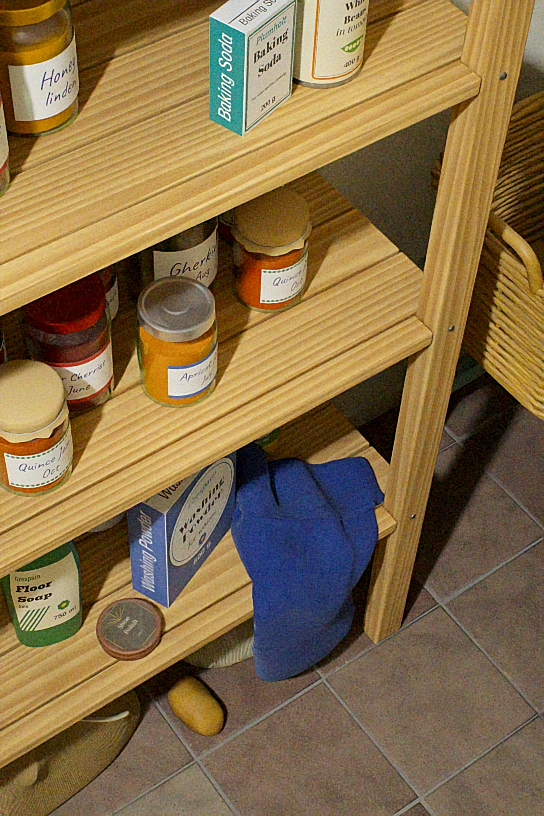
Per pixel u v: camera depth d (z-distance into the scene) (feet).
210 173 3.637
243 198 3.641
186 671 6.268
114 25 4.000
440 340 4.807
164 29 3.998
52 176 3.607
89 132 3.716
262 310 4.773
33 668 5.152
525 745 6.113
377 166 5.792
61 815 5.838
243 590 5.391
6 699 5.072
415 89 3.878
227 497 5.359
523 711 6.211
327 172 5.613
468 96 3.941
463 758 6.065
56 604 4.987
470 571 6.648
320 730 6.121
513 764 6.056
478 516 6.843
